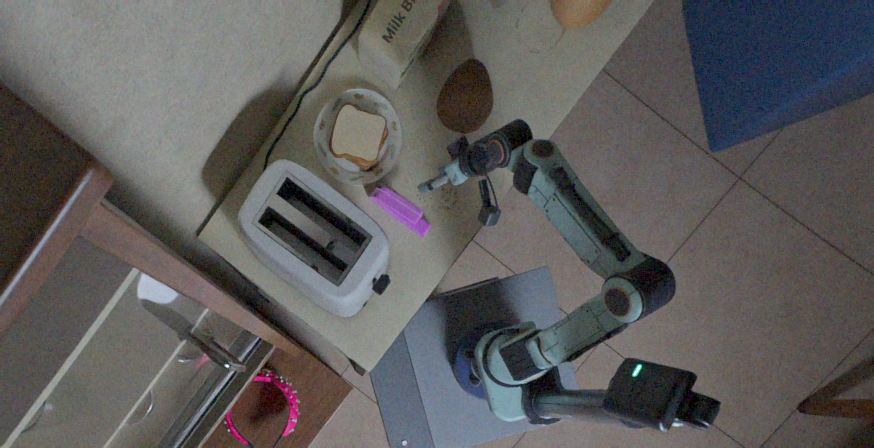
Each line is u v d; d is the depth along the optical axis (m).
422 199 1.252
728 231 2.038
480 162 0.924
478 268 2.061
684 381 0.668
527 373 1.075
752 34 1.732
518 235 2.049
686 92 2.003
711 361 2.076
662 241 2.044
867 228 2.033
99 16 0.689
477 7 1.219
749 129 1.829
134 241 0.325
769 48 1.689
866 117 2.004
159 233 1.137
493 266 2.060
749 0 1.717
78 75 0.715
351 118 1.211
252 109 1.141
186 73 0.890
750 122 1.809
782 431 2.094
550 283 1.374
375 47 1.138
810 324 2.061
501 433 1.407
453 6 1.219
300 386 1.286
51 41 0.655
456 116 1.163
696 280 2.054
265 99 1.162
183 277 0.419
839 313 2.057
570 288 2.062
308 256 1.149
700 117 2.009
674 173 2.025
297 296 1.274
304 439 1.296
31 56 0.646
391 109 1.226
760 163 2.019
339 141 1.214
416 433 2.103
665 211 2.035
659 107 2.008
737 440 2.099
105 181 0.240
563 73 1.227
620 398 0.702
